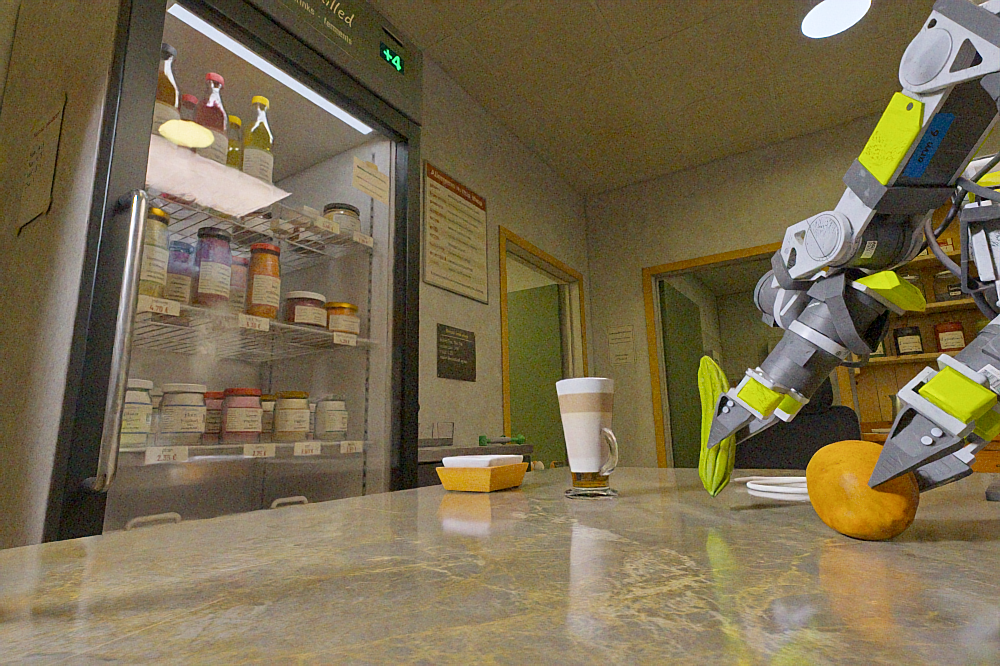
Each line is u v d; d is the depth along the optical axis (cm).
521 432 383.2
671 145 343.0
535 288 396.6
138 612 25.5
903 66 39.7
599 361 386.8
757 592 26.3
